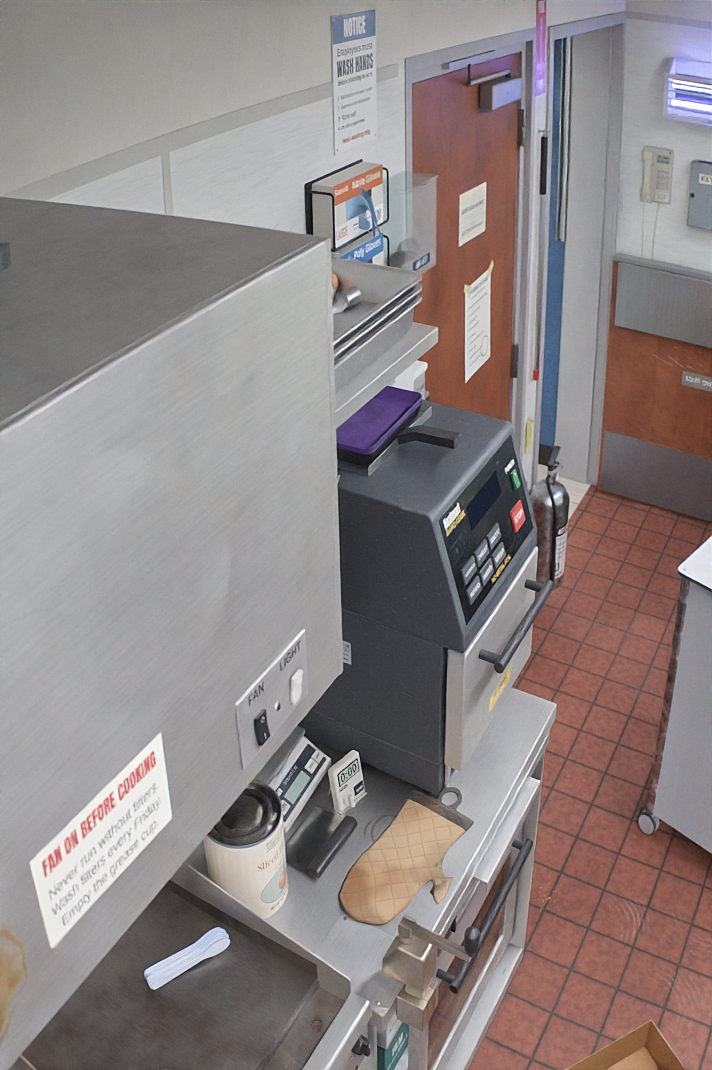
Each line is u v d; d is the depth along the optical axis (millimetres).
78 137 1552
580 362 4880
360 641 1995
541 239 3578
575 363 4897
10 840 830
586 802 3338
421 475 1909
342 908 1842
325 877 1905
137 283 1019
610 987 2726
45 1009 909
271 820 1782
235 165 1946
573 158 4507
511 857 2434
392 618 1926
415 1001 1664
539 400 3944
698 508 4761
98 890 958
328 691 2098
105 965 1686
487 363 3486
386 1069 1892
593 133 4408
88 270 1067
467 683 1906
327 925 1810
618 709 3716
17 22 1379
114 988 1647
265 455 1093
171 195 1791
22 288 1030
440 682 1921
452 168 2933
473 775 2121
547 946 2864
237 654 1118
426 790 2083
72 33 1484
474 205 3130
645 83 4257
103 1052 1539
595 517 4850
